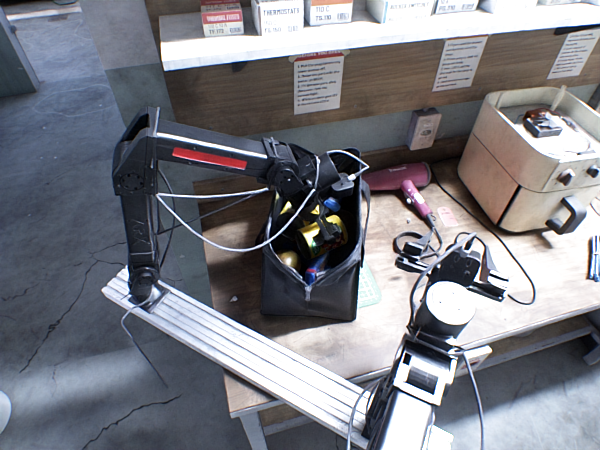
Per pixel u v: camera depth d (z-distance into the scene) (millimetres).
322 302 799
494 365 1687
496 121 971
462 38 953
